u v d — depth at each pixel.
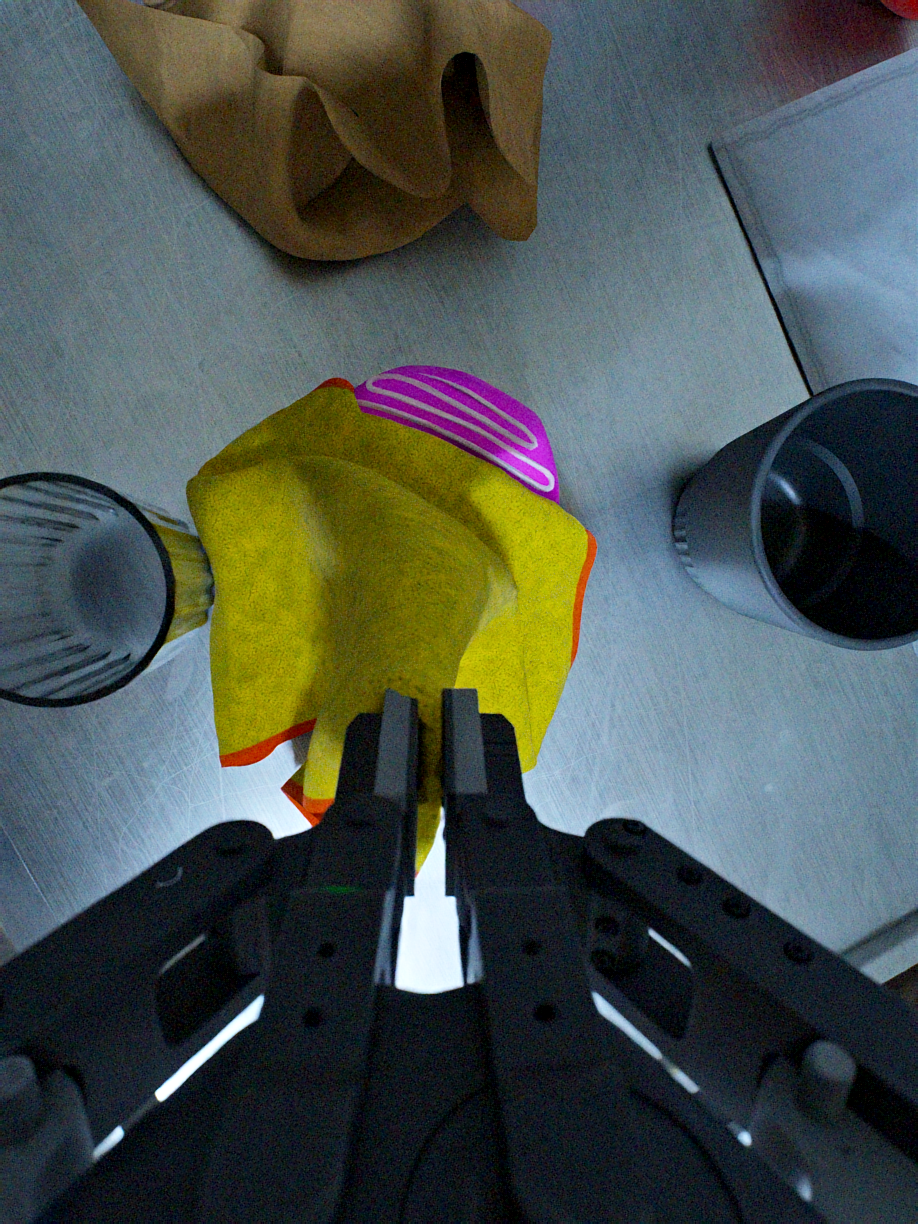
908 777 0.388
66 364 0.319
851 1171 0.087
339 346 0.335
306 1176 0.070
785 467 0.354
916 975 1.162
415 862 0.139
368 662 0.176
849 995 0.098
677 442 0.360
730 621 0.369
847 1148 0.089
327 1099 0.077
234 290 0.327
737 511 0.274
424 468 0.296
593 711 0.362
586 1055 0.084
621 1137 0.074
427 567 0.205
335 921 0.099
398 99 0.300
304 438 0.304
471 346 0.343
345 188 0.318
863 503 0.333
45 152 0.313
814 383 0.365
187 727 0.335
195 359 0.326
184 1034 0.113
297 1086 0.078
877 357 0.369
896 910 0.392
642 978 0.123
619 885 0.115
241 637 0.312
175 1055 0.111
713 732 0.371
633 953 0.123
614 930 0.120
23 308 0.316
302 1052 0.084
